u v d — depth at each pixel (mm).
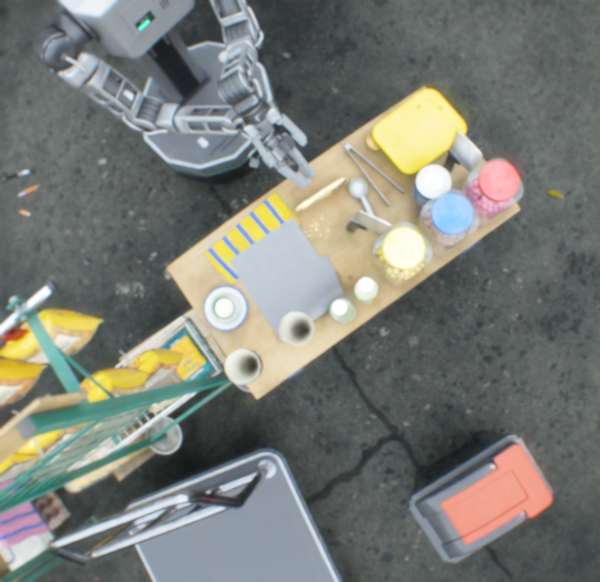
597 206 2308
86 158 2327
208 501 1387
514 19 2356
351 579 2227
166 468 2254
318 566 1946
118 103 1350
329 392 2270
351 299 1548
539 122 2328
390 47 2348
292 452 2257
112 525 1305
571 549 2230
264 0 2364
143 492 2248
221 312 1522
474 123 2328
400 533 2238
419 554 2233
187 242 2304
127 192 2317
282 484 1962
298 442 2259
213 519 1955
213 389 2271
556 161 2319
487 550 2232
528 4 2360
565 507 2241
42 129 2336
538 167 2318
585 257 2297
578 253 2297
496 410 2264
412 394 2269
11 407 2268
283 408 2267
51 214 2314
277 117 1301
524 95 2335
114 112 1401
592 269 2294
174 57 1801
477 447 2061
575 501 2242
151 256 2302
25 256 2304
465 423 2262
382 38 2351
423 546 2234
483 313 2285
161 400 1176
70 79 1222
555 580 2223
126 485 2250
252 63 1351
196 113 1430
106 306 2291
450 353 2277
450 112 1496
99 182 2320
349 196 1563
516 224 2304
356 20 2356
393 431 2261
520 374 2271
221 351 2083
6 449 753
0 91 2349
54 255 2304
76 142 2331
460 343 2279
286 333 1400
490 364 2274
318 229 1558
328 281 1544
